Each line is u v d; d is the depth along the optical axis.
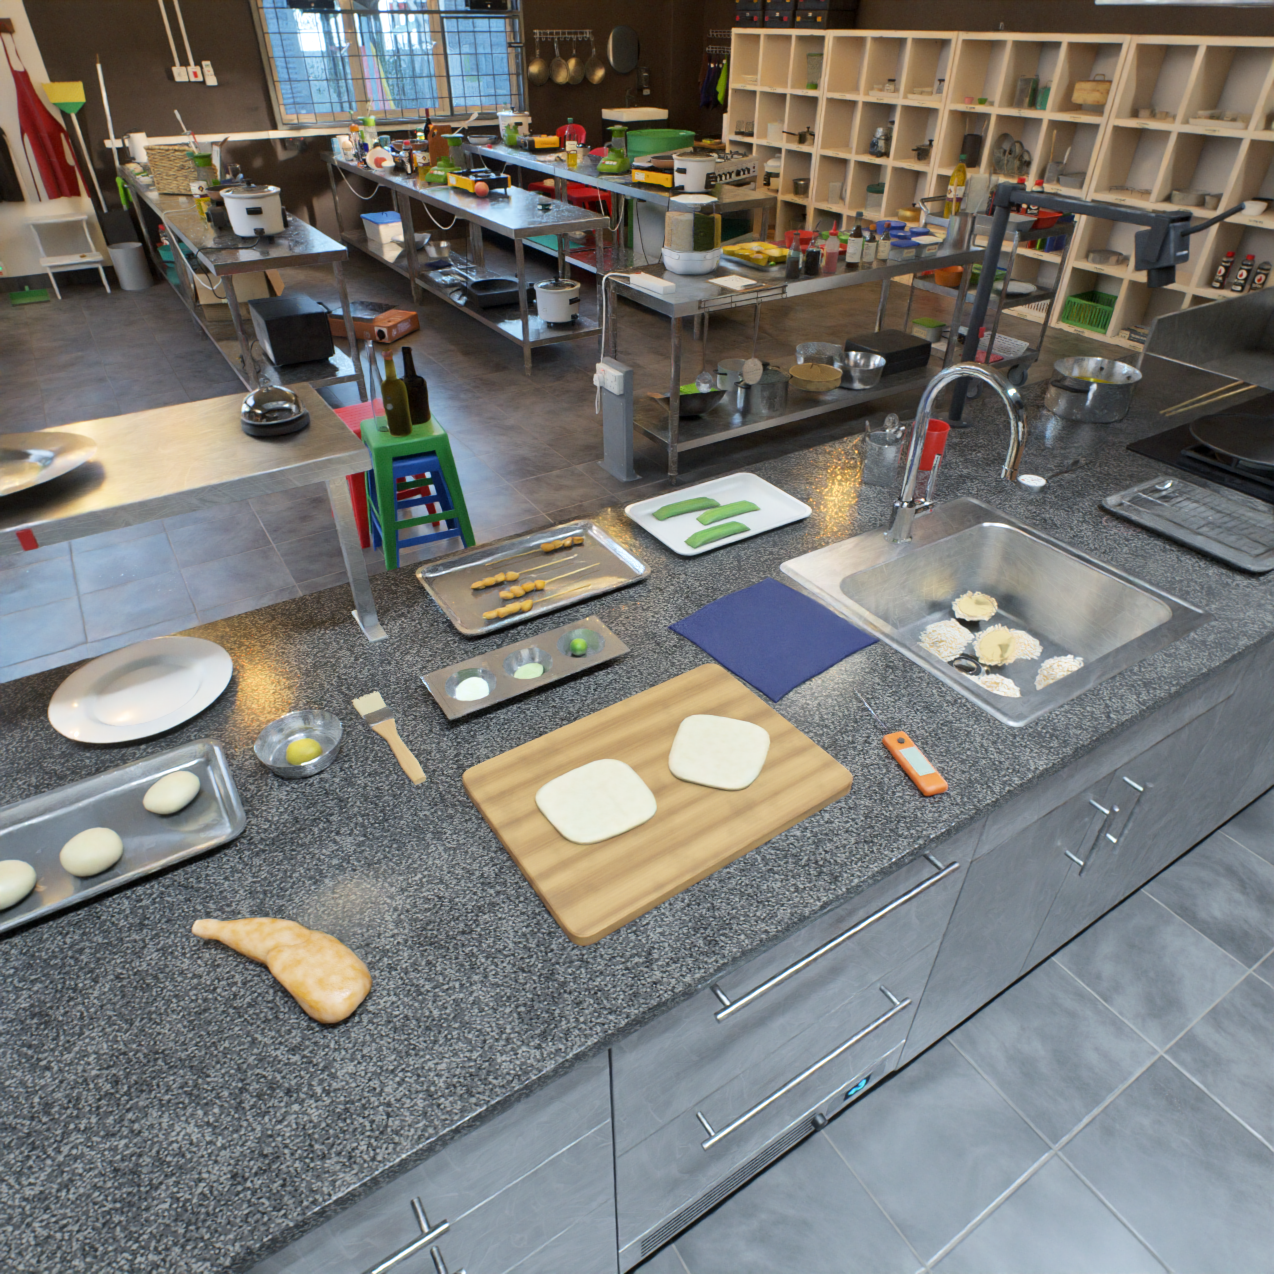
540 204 4.834
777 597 1.440
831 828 1.035
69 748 1.145
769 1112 1.287
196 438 1.091
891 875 1.068
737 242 6.952
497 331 5.099
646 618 1.394
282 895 0.954
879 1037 1.401
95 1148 0.741
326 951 0.852
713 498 1.738
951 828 1.043
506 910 0.939
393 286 6.575
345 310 4.216
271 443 1.079
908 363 4.411
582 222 4.625
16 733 1.168
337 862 0.992
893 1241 1.457
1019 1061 1.709
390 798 1.073
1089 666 1.290
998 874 1.303
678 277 3.612
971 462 1.885
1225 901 2.019
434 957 0.892
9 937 0.910
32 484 0.945
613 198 6.649
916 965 1.312
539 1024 0.833
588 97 7.977
